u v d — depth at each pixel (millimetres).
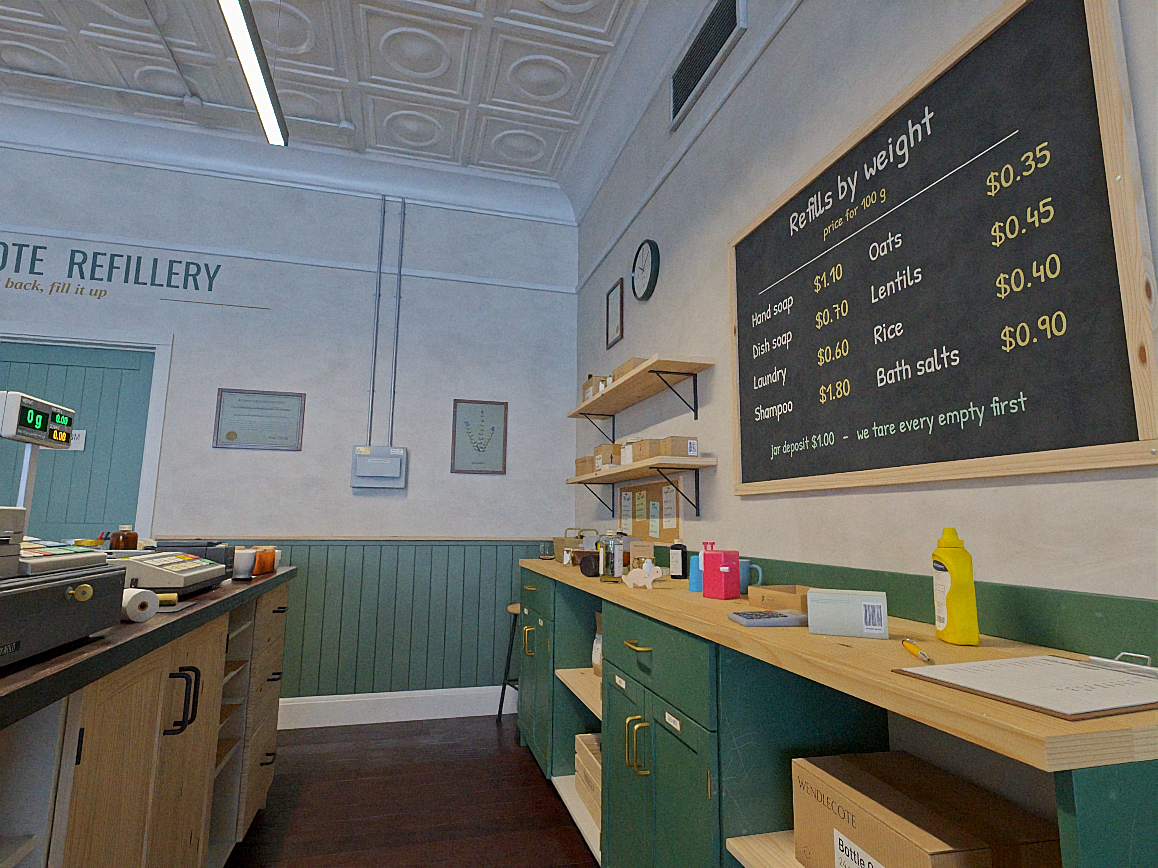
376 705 3509
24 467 1505
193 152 3635
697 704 1297
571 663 2591
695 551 2285
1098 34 994
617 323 3322
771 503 1856
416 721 3527
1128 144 945
